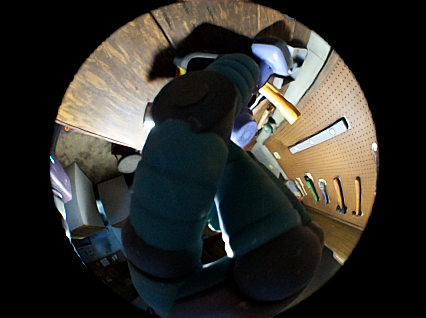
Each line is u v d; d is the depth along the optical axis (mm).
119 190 1224
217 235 1978
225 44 90
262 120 598
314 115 326
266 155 1376
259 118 576
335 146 269
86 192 528
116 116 98
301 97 343
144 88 99
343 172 246
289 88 374
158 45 51
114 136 120
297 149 616
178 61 75
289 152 783
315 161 498
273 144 980
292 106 197
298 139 576
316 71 140
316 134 371
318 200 600
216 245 1770
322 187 467
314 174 563
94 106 52
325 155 377
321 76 129
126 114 111
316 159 479
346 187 226
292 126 559
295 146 622
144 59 59
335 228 273
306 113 374
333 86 106
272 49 72
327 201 437
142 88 97
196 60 81
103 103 63
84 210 338
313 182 611
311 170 585
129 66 53
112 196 1078
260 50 90
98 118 71
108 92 58
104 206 881
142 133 170
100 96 51
